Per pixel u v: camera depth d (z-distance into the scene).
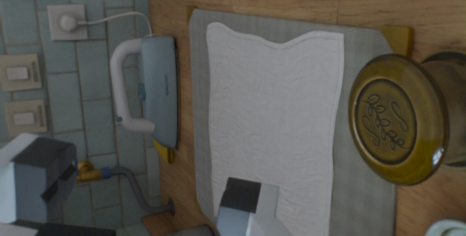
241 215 0.125
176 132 1.200
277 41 0.736
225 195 0.129
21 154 0.133
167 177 1.348
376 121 0.457
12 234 0.094
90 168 1.322
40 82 1.214
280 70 0.737
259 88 0.804
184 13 1.071
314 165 0.691
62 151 0.138
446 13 0.477
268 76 0.772
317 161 0.682
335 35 0.613
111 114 1.324
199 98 1.043
